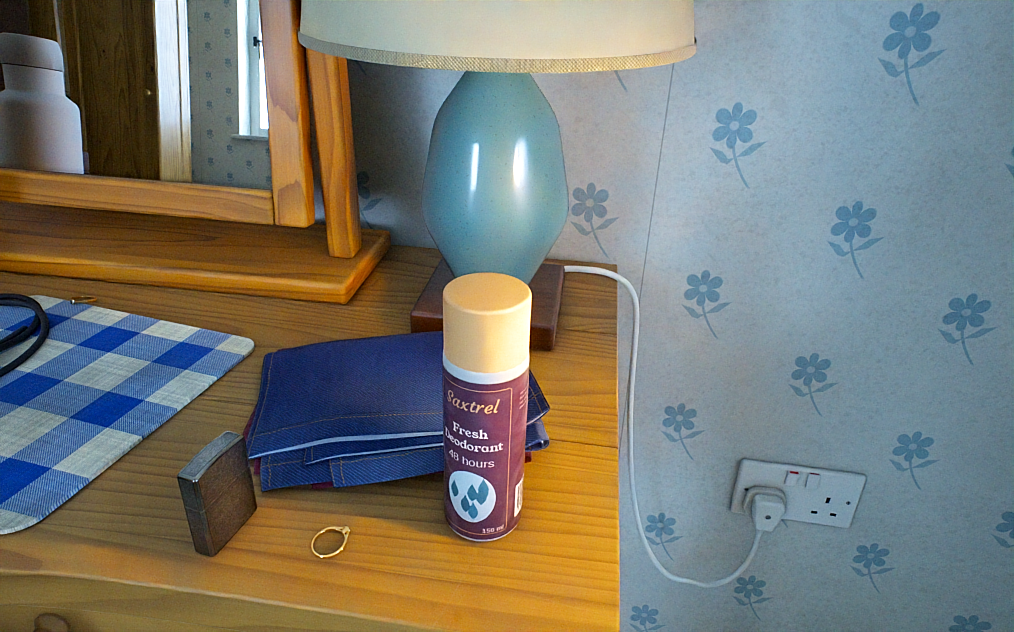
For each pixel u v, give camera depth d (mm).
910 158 639
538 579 354
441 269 629
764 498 813
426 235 756
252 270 626
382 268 687
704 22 613
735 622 955
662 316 755
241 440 365
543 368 530
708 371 778
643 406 815
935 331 713
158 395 482
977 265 675
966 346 715
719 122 651
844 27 598
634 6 389
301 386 476
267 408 463
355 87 692
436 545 372
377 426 434
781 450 812
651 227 709
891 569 867
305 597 341
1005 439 758
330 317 594
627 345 780
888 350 731
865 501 826
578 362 539
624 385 805
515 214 506
